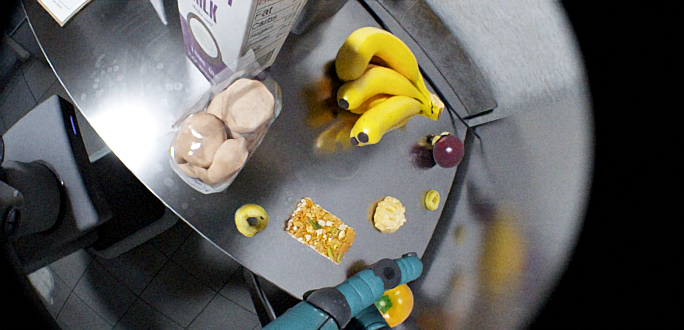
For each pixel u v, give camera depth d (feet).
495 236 0.745
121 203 2.140
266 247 0.760
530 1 0.594
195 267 2.956
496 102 1.179
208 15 0.442
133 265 2.623
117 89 0.678
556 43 0.599
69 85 0.603
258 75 0.760
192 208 0.704
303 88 0.934
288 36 0.963
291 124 0.884
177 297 2.741
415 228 1.012
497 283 0.573
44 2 0.544
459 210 1.064
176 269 2.849
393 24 1.271
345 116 0.979
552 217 0.501
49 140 0.880
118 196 2.142
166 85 0.747
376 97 0.927
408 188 1.037
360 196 0.930
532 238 0.549
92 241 1.761
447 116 1.283
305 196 0.847
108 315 2.213
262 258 0.747
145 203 2.247
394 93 0.900
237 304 3.030
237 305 3.020
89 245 1.829
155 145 0.699
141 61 0.725
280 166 0.837
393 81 0.848
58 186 0.853
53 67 0.577
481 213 0.911
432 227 1.059
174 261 2.868
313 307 0.206
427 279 0.917
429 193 1.058
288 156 0.855
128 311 2.379
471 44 1.104
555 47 0.620
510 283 0.515
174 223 2.476
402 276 0.252
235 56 0.502
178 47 0.785
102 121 0.641
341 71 0.776
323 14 0.906
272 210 0.795
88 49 0.648
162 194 0.678
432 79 1.298
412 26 1.252
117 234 2.045
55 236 0.793
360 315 0.231
